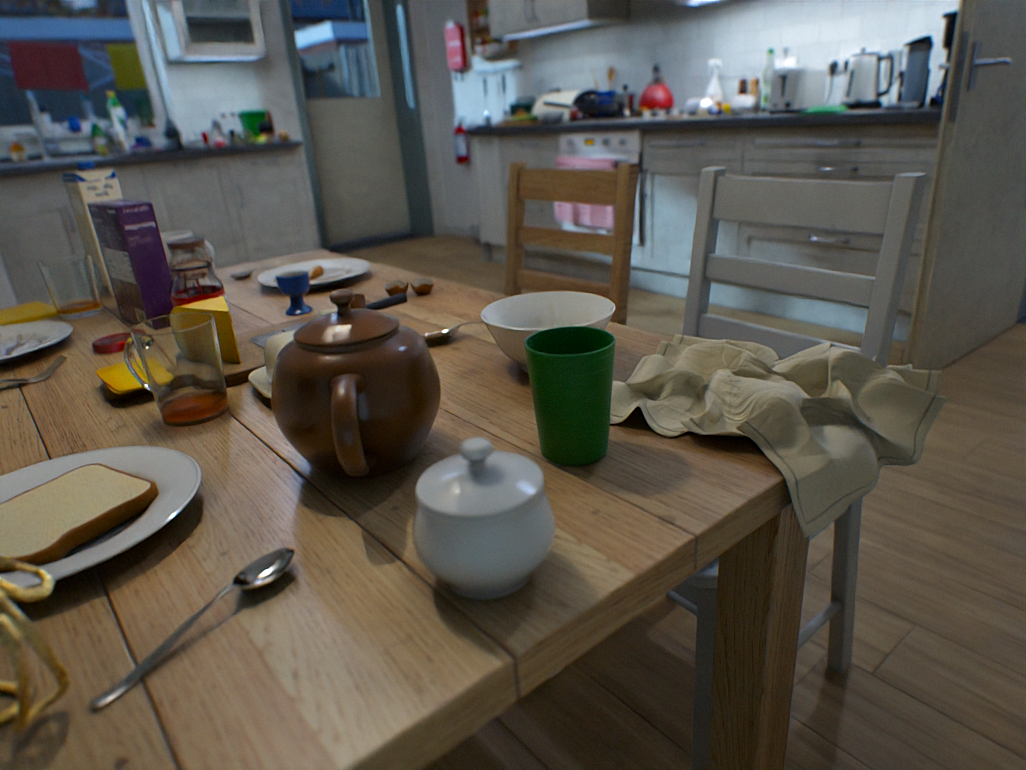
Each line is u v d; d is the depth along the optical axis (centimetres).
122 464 58.9
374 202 597.4
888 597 146.7
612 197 147.6
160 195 414.8
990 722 116.9
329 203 571.9
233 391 77.8
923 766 110.3
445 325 96.0
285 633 40.4
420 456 60.0
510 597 42.0
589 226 386.2
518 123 416.9
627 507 50.3
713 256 124.3
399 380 53.3
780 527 67.5
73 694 37.1
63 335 97.4
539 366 53.5
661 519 48.9
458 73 542.9
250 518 52.4
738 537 50.4
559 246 161.1
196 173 424.5
